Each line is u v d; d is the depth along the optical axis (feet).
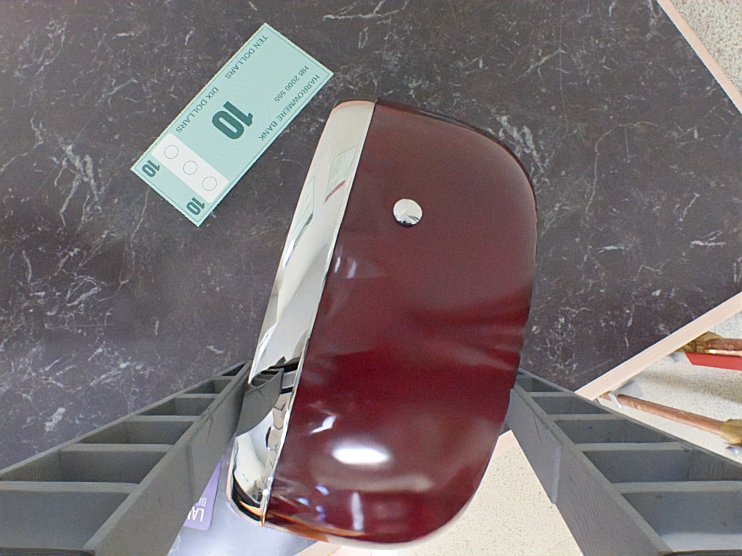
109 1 1.028
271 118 0.966
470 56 0.977
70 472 0.261
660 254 0.900
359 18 0.999
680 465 0.253
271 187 0.948
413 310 0.332
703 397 2.108
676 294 0.887
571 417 0.294
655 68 0.959
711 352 1.638
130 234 0.943
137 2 1.025
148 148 0.970
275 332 0.328
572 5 0.987
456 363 0.332
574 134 0.943
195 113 0.974
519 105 0.956
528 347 0.882
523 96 0.959
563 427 0.293
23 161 0.976
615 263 0.900
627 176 0.926
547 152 0.939
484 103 0.959
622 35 0.972
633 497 0.212
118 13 1.022
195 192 0.949
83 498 0.218
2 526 0.222
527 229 0.375
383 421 0.330
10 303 0.930
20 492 0.218
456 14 0.993
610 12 0.981
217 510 0.856
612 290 0.892
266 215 0.939
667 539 0.217
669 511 0.214
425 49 0.983
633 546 0.188
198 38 1.006
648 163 0.928
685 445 0.255
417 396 0.329
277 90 0.976
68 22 1.024
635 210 0.914
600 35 0.974
